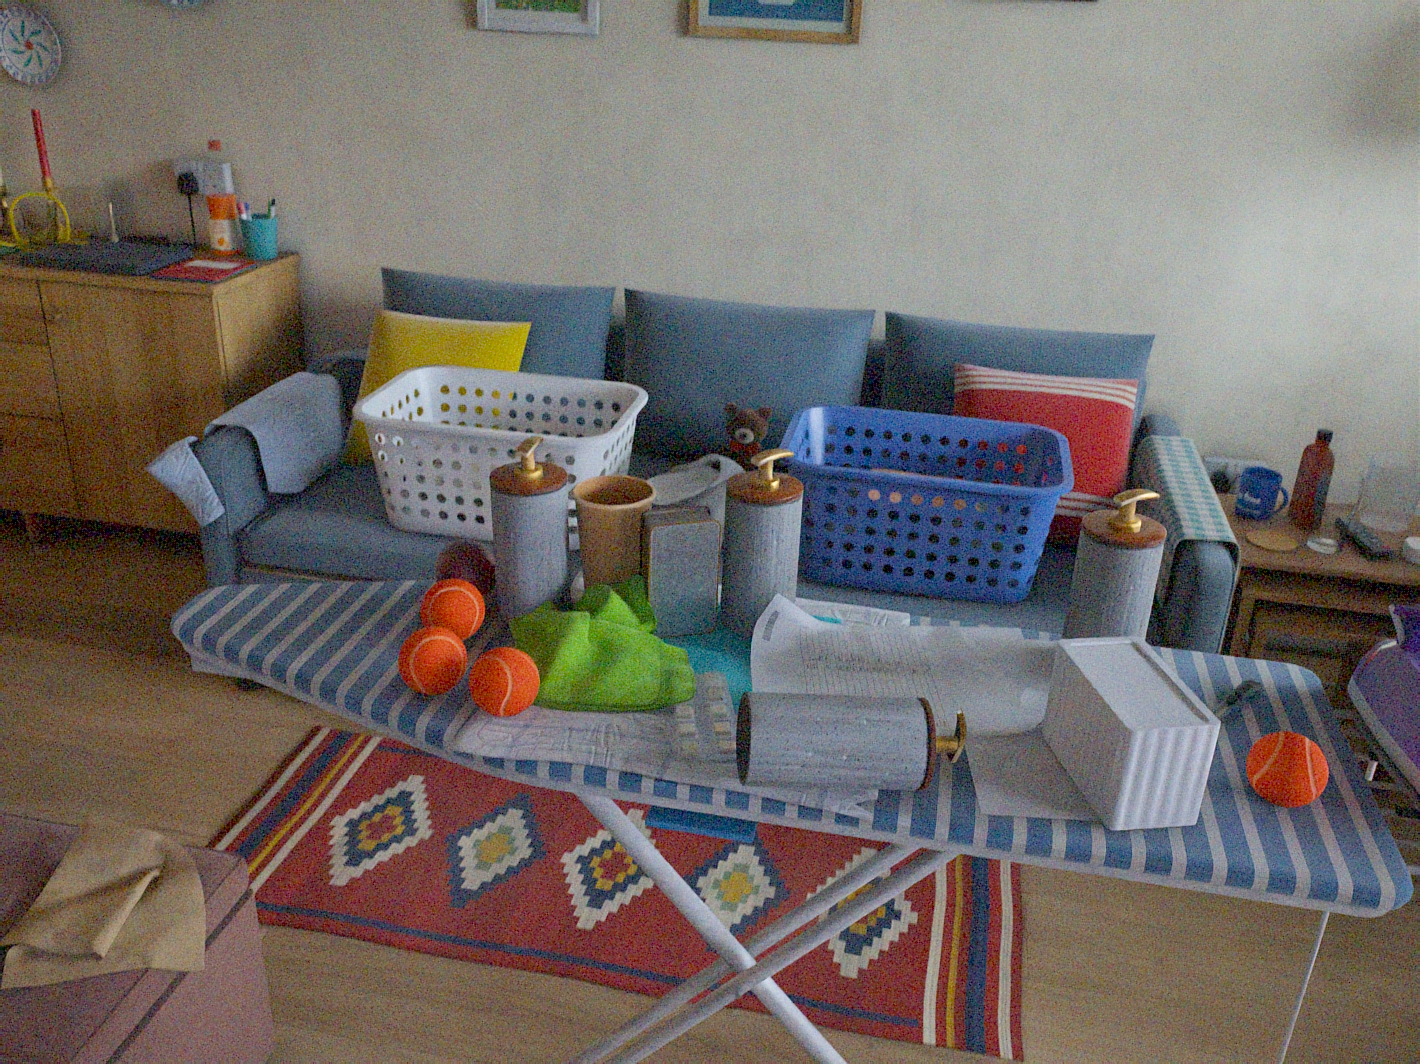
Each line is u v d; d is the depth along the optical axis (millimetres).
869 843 2448
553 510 1295
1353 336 2930
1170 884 1047
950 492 2345
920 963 2157
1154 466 2713
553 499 1290
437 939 2164
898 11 2846
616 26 2982
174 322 3072
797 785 1064
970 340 2868
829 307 3150
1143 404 2981
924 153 2958
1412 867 1057
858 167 3001
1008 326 2896
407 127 3183
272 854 2350
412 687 1192
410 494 2601
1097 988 2127
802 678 1262
